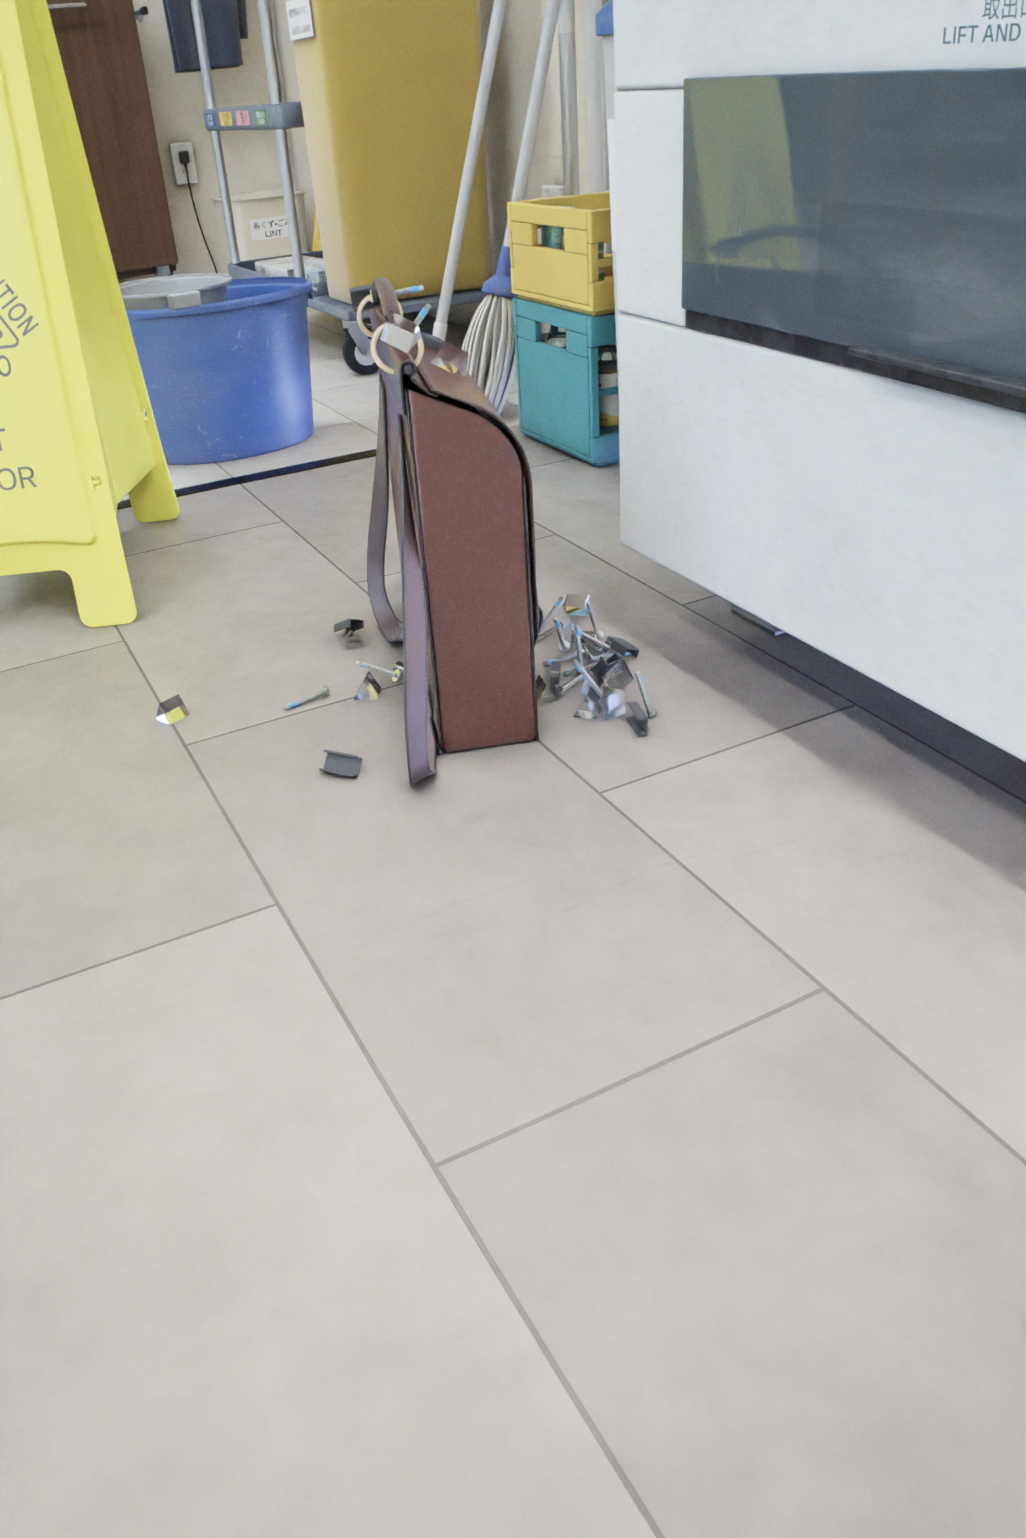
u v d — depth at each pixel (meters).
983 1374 0.554
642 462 1.153
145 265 3.483
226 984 0.836
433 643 1.037
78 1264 0.638
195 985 0.837
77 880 0.958
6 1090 0.756
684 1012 0.785
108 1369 0.583
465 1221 0.651
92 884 0.952
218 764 1.109
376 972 0.839
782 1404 0.549
